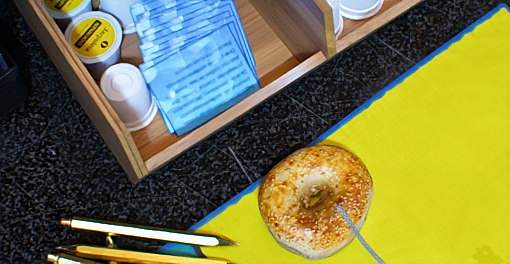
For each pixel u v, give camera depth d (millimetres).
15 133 744
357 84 757
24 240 702
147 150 727
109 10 752
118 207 714
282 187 679
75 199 717
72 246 676
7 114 751
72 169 728
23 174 727
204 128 677
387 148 730
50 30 635
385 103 748
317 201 688
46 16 648
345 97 752
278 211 671
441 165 723
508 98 748
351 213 678
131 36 774
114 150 702
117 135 600
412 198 711
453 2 791
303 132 739
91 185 722
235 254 694
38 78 766
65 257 654
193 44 719
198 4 739
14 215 712
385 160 726
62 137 741
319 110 747
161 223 707
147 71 714
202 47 721
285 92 755
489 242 693
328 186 691
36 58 775
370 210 707
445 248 692
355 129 738
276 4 725
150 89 721
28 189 721
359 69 763
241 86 734
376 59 767
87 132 743
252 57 756
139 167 640
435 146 730
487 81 755
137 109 715
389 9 720
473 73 759
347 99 751
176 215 710
